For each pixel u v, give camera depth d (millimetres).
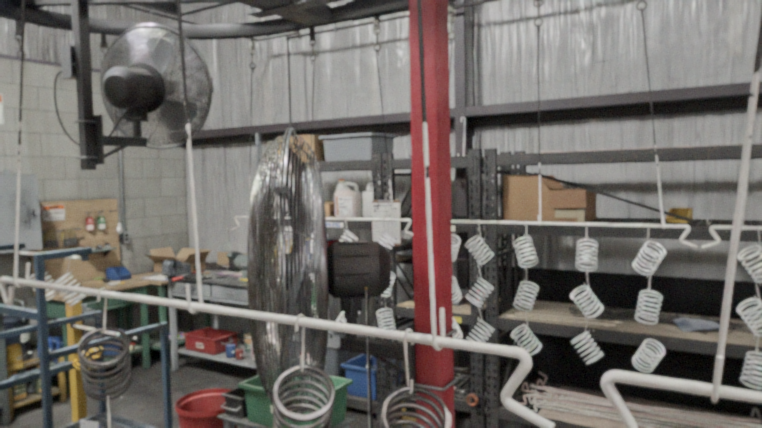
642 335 3290
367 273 1552
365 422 4257
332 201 4983
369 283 1562
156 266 6009
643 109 4019
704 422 3370
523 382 4305
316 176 1470
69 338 2771
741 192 511
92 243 5532
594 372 4104
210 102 2381
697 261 3911
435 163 1428
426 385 1473
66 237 5225
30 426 4316
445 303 1471
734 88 3576
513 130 4526
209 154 6281
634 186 4086
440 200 1439
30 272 5087
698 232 3112
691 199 3907
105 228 5643
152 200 6131
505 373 4374
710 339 3139
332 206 4470
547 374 4288
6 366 4295
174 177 6364
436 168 1428
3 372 4278
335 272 1548
